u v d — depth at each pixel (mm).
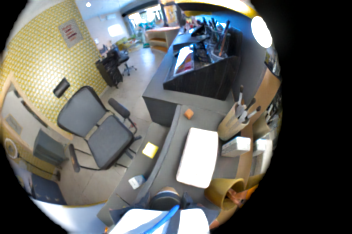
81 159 1144
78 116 699
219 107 229
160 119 503
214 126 201
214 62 177
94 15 2818
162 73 479
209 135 159
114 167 962
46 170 659
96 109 807
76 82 1567
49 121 1040
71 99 643
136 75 2343
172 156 205
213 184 78
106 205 239
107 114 1720
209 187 81
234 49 119
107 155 627
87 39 1508
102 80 2191
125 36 5222
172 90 366
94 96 731
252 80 80
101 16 3210
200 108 268
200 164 125
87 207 196
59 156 978
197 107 274
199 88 276
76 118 683
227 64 147
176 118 283
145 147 476
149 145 476
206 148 142
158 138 497
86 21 2661
